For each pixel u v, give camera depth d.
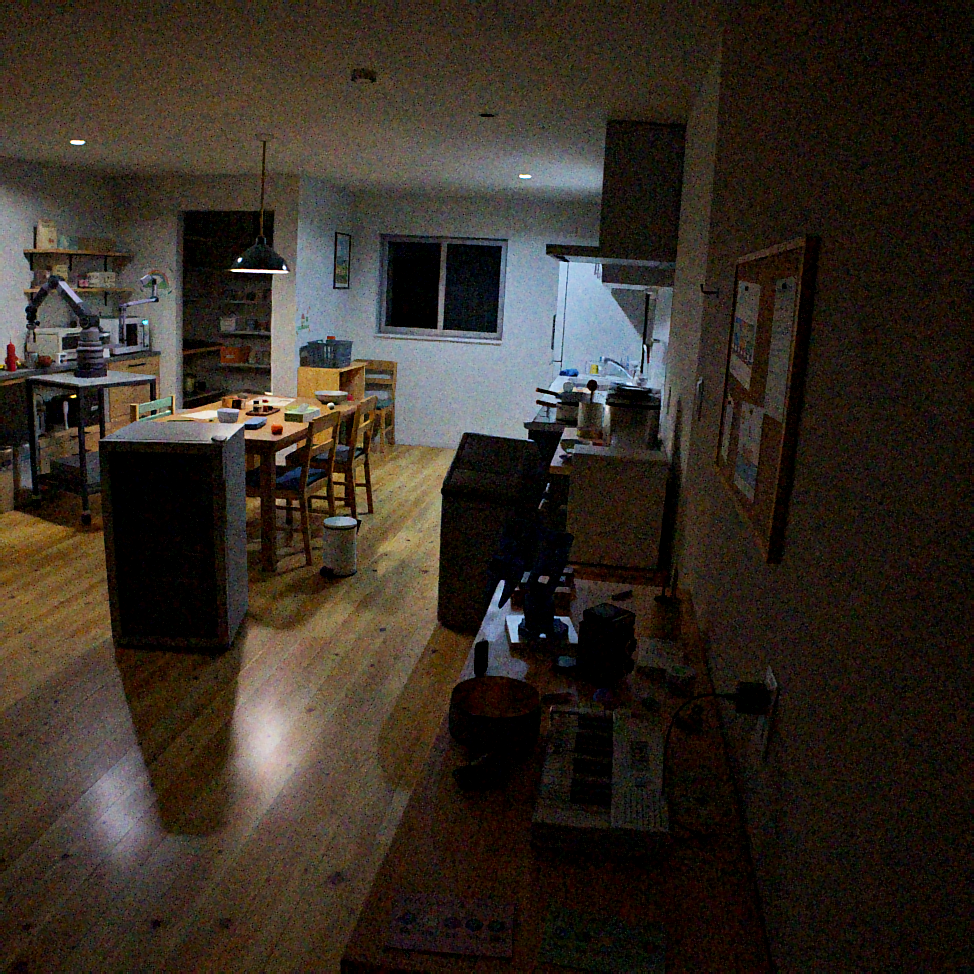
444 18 2.285
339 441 7.141
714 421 1.969
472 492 3.425
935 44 0.621
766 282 1.330
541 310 7.211
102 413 5.244
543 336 7.261
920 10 0.653
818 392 0.996
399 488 6.004
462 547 3.495
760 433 1.290
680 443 2.818
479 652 1.582
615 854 1.075
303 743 2.591
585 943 0.912
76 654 3.042
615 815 1.095
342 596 3.874
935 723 0.556
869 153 0.817
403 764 2.519
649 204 3.641
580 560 2.807
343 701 2.886
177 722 2.639
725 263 1.963
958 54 0.573
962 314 0.572
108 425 5.774
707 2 1.990
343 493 5.766
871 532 0.752
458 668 3.211
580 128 3.822
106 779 2.275
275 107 3.596
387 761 2.529
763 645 1.184
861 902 0.642
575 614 1.946
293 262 6.087
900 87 0.715
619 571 2.761
